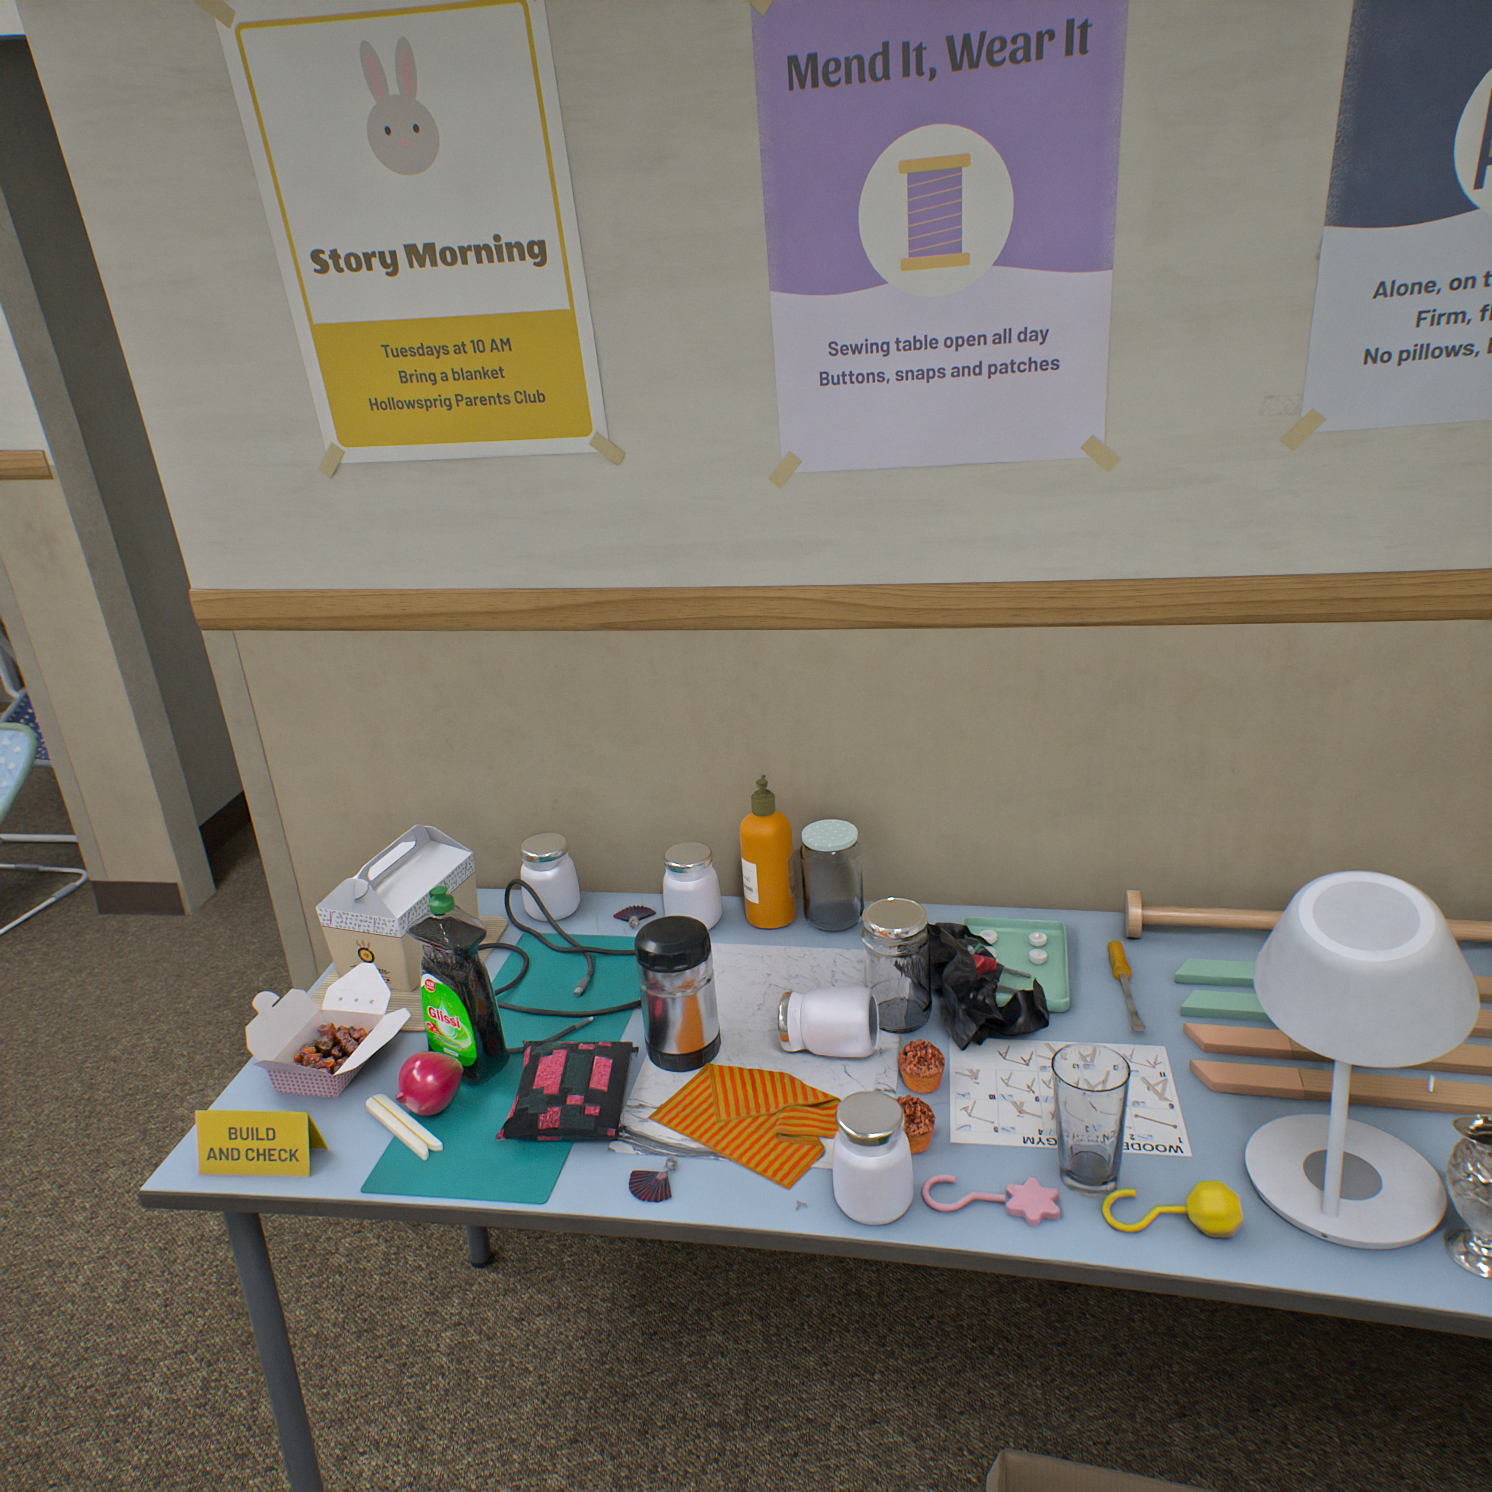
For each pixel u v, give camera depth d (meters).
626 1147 1.655
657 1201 1.569
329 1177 1.659
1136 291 1.711
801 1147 1.629
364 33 1.761
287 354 1.957
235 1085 1.838
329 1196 1.629
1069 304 1.729
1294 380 1.721
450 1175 1.638
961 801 2.049
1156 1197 1.527
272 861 2.344
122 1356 2.421
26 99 3.420
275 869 2.350
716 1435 2.164
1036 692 1.953
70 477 3.313
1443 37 1.557
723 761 2.098
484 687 2.124
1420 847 1.945
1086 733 1.965
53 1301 2.551
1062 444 1.800
